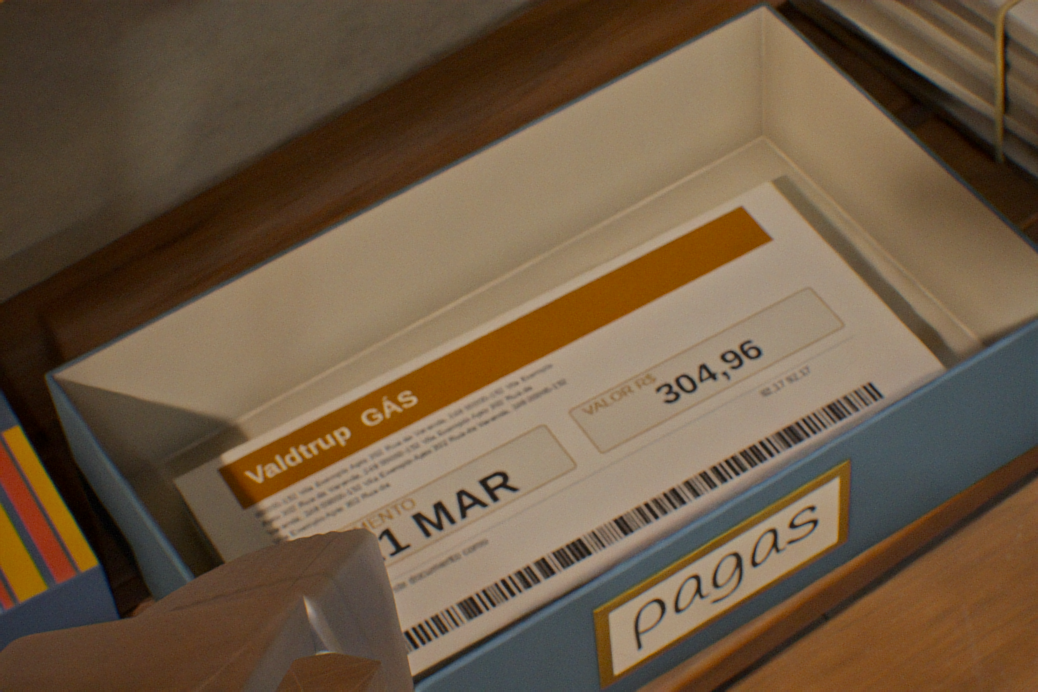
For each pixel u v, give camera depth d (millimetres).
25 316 797
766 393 732
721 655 698
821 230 792
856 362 737
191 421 749
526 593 694
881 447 681
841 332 745
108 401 722
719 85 790
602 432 727
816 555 698
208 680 104
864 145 763
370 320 766
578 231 797
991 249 725
